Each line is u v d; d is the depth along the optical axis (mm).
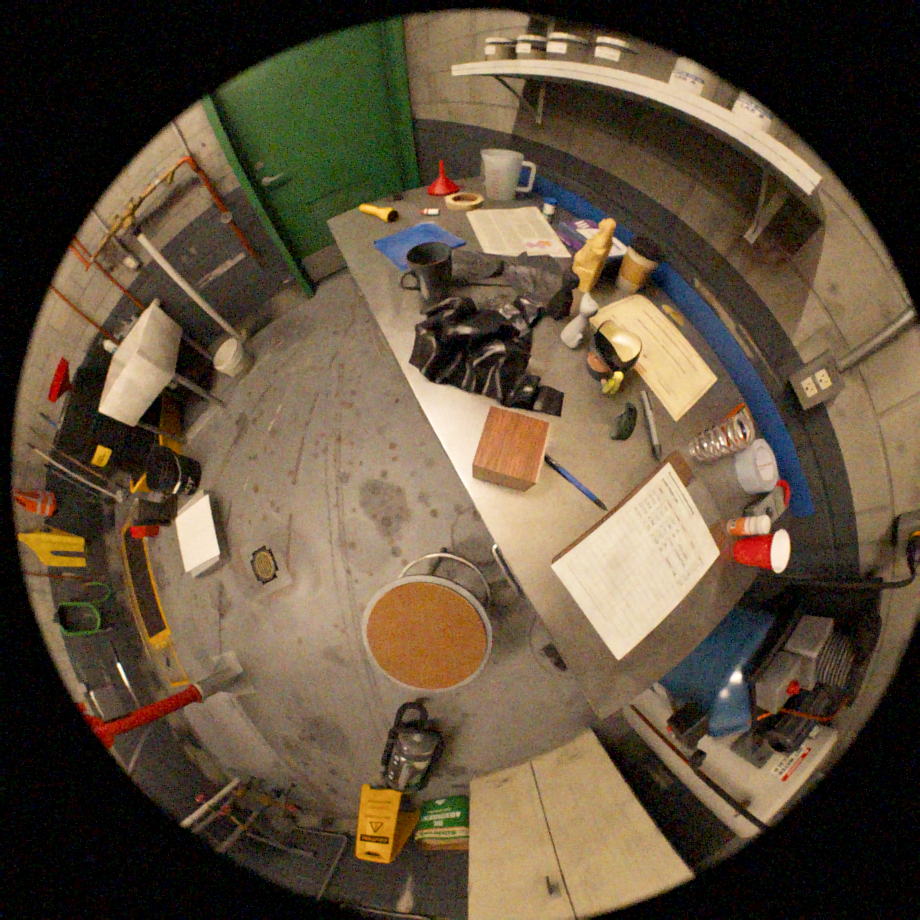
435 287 438
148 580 1096
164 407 1182
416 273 402
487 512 401
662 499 401
